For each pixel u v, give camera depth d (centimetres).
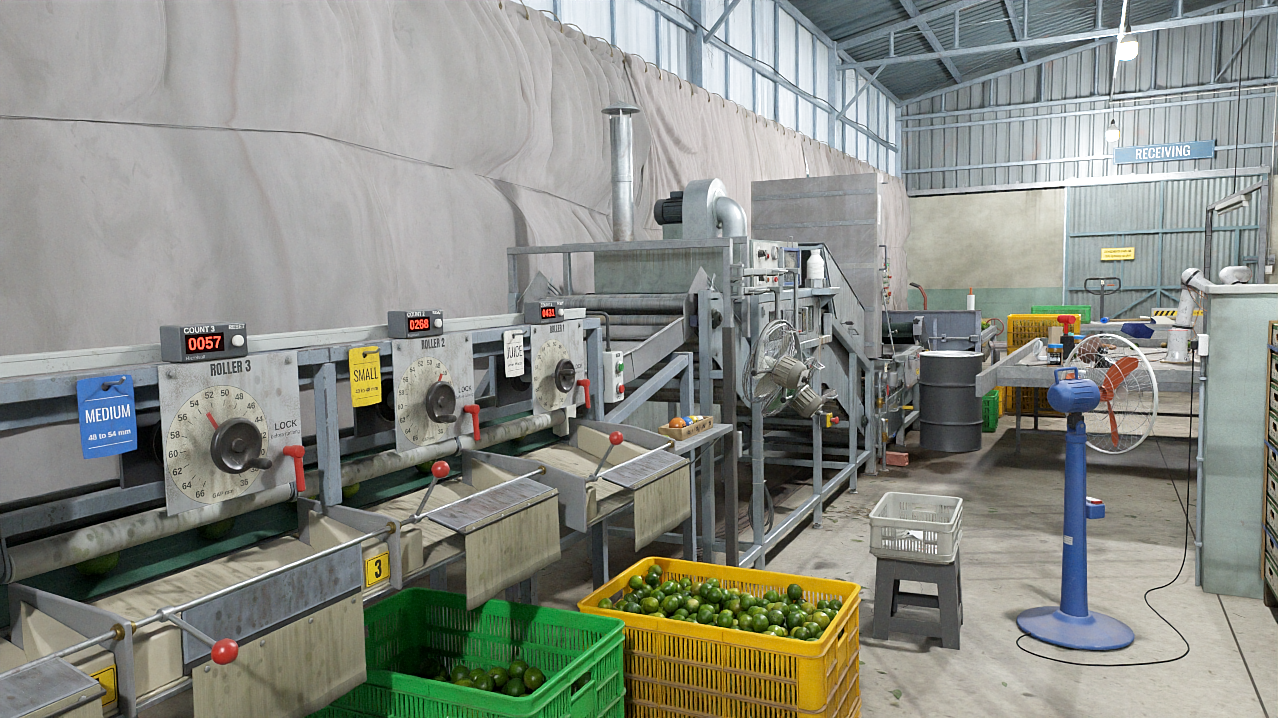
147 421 152.1
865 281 611.4
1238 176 1341.4
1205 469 388.7
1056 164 1458.8
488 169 466.7
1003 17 1227.9
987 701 296.7
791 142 965.7
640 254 424.6
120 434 134.5
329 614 153.9
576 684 203.3
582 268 543.3
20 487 270.9
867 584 407.3
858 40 1127.6
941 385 693.0
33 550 136.0
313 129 363.6
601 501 231.3
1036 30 1323.0
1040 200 1461.0
